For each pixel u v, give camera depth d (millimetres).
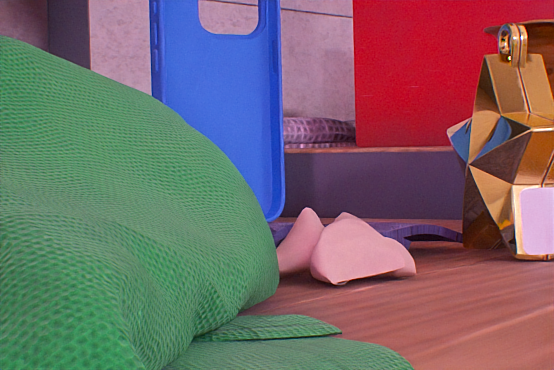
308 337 307
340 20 1262
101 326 190
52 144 326
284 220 750
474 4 800
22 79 347
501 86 501
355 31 840
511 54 505
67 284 197
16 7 892
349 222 436
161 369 246
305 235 437
